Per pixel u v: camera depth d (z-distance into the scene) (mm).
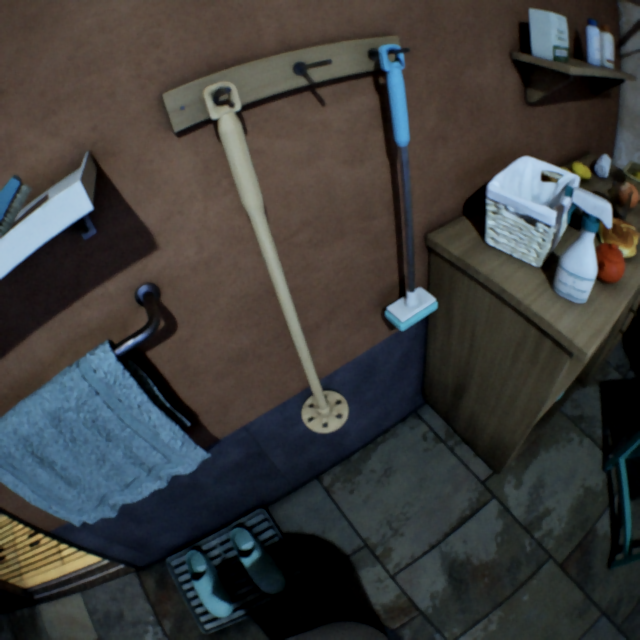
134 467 558
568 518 920
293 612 897
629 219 736
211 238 532
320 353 836
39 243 241
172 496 855
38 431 402
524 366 712
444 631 774
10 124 252
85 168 284
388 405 1188
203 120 402
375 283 799
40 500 473
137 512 815
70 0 192
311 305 733
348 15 403
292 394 869
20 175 302
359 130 552
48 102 272
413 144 626
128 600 917
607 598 653
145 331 455
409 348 1044
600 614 621
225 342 666
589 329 543
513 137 761
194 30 323
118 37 274
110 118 340
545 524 934
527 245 649
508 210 641
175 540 1010
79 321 471
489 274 673
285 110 468
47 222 237
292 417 926
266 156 500
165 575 1002
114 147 367
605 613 614
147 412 517
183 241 508
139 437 530
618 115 1040
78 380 417
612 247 560
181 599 936
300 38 401
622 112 1009
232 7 323
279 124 477
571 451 1080
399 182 666
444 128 638
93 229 411
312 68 427
